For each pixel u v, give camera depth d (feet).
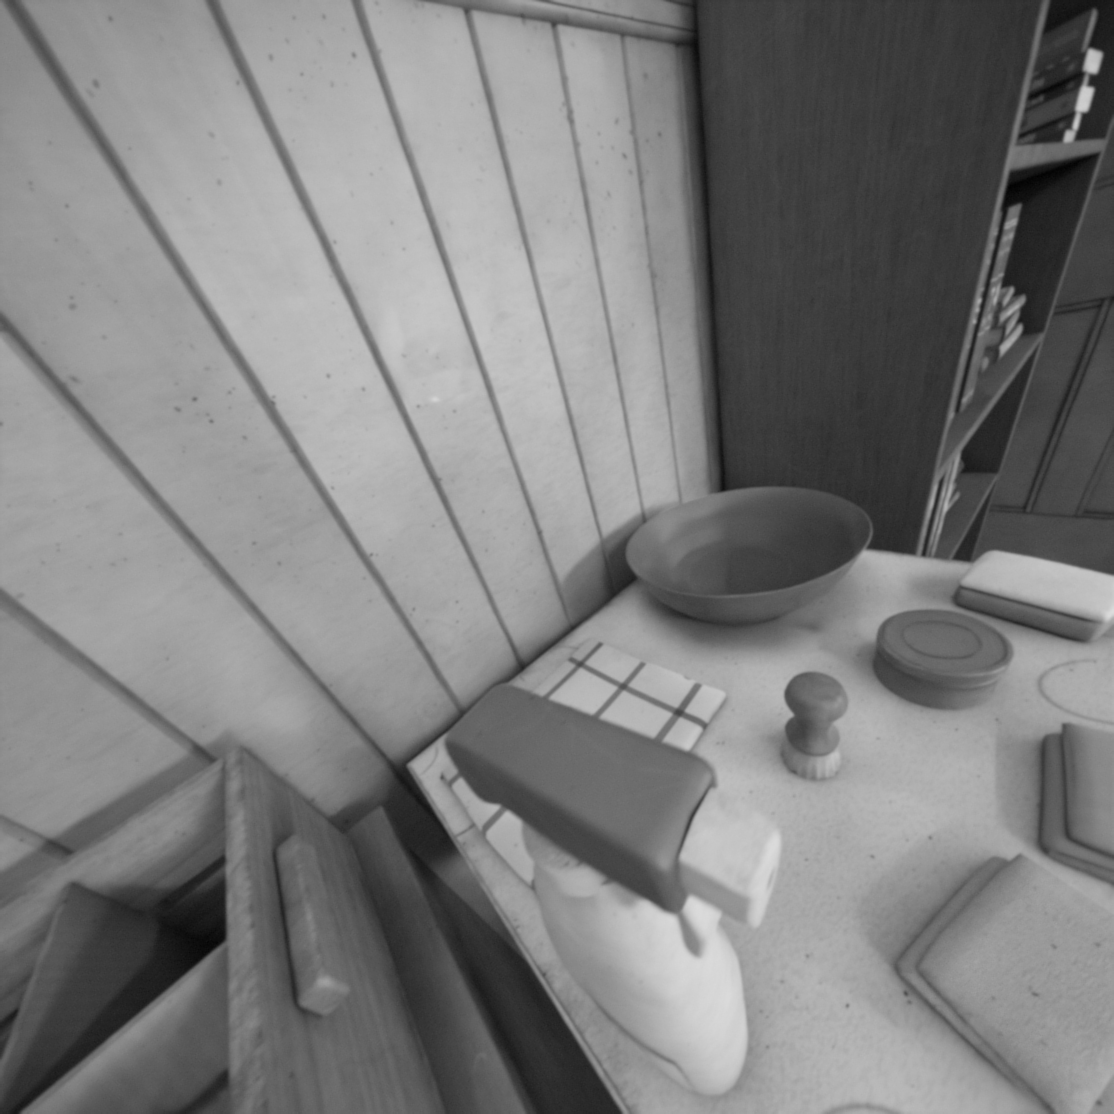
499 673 1.711
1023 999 0.609
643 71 1.423
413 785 1.574
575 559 1.828
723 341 1.985
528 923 0.936
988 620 1.261
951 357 1.458
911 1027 0.661
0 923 0.781
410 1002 0.877
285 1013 0.545
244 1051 0.478
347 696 1.316
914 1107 0.600
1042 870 0.720
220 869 1.016
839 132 1.362
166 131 0.794
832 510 1.588
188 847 0.952
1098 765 0.822
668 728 1.222
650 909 0.411
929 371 1.518
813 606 1.532
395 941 0.985
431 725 1.556
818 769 0.993
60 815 0.949
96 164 0.753
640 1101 0.677
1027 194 2.737
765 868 0.212
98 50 0.724
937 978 0.651
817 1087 0.639
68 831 0.965
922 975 0.673
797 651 1.374
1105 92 2.374
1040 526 4.106
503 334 1.341
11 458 0.776
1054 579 1.171
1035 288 2.918
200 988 0.620
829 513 1.601
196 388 0.912
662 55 1.455
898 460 1.736
